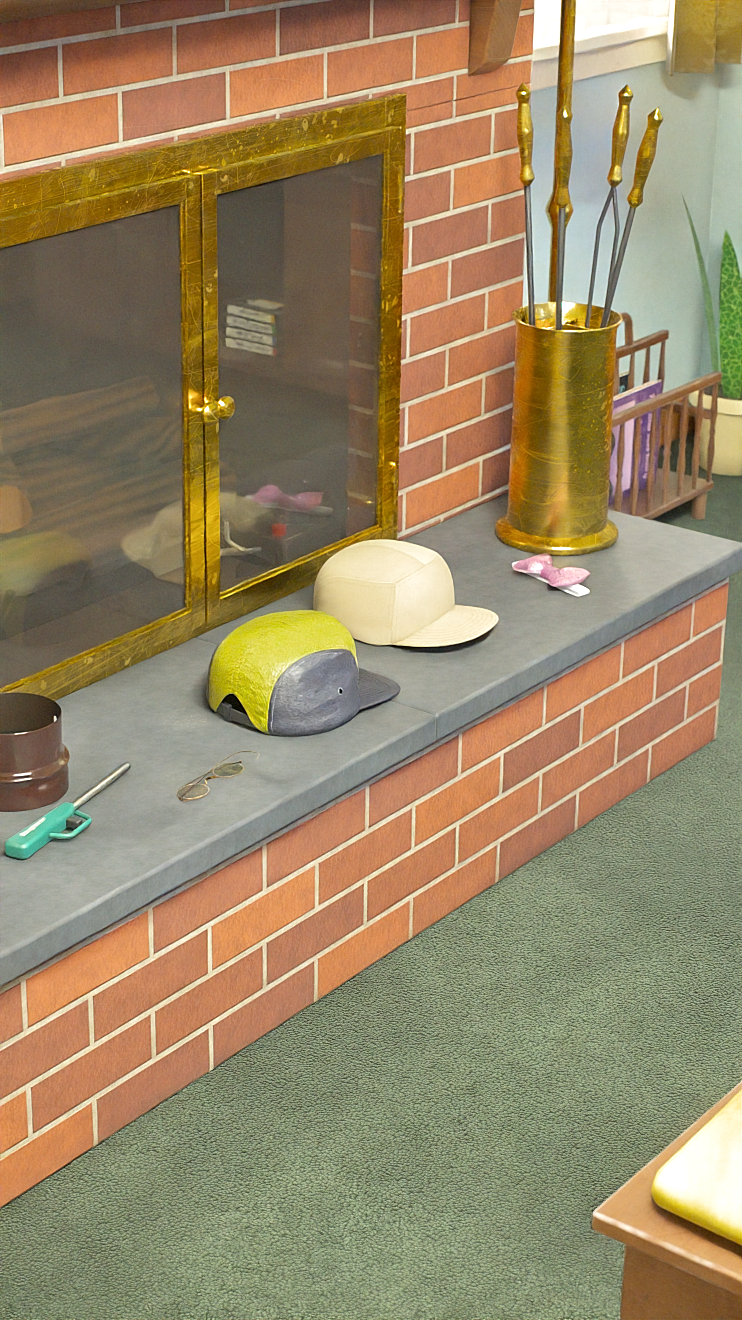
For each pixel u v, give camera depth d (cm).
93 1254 257.2
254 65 311.6
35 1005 260.1
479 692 314.8
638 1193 188.3
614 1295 252.2
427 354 359.8
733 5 476.8
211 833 276.3
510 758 329.4
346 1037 297.9
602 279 482.6
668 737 366.6
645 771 363.2
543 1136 278.9
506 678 319.3
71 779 288.6
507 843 334.7
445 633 326.4
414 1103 284.8
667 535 370.4
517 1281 254.2
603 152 470.9
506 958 316.4
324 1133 278.8
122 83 292.7
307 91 321.6
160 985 277.5
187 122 304.0
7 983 255.4
